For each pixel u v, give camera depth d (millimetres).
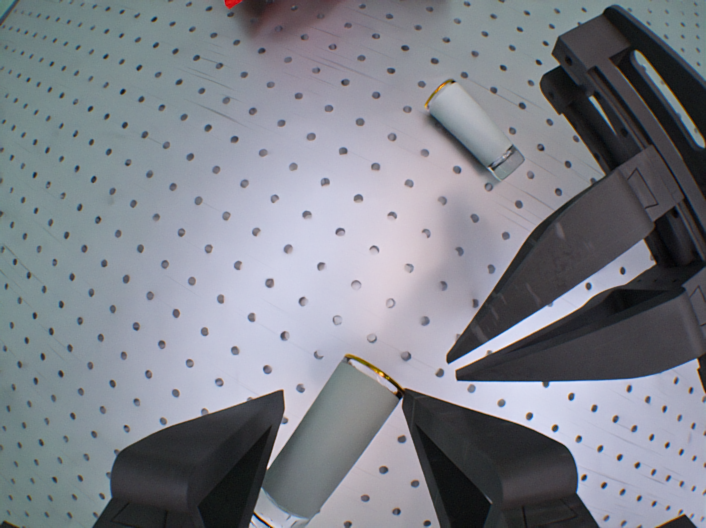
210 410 216
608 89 86
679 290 72
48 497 212
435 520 204
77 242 231
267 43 241
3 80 254
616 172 76
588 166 224
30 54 255
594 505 199
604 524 196
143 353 221
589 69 85
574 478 58
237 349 232
